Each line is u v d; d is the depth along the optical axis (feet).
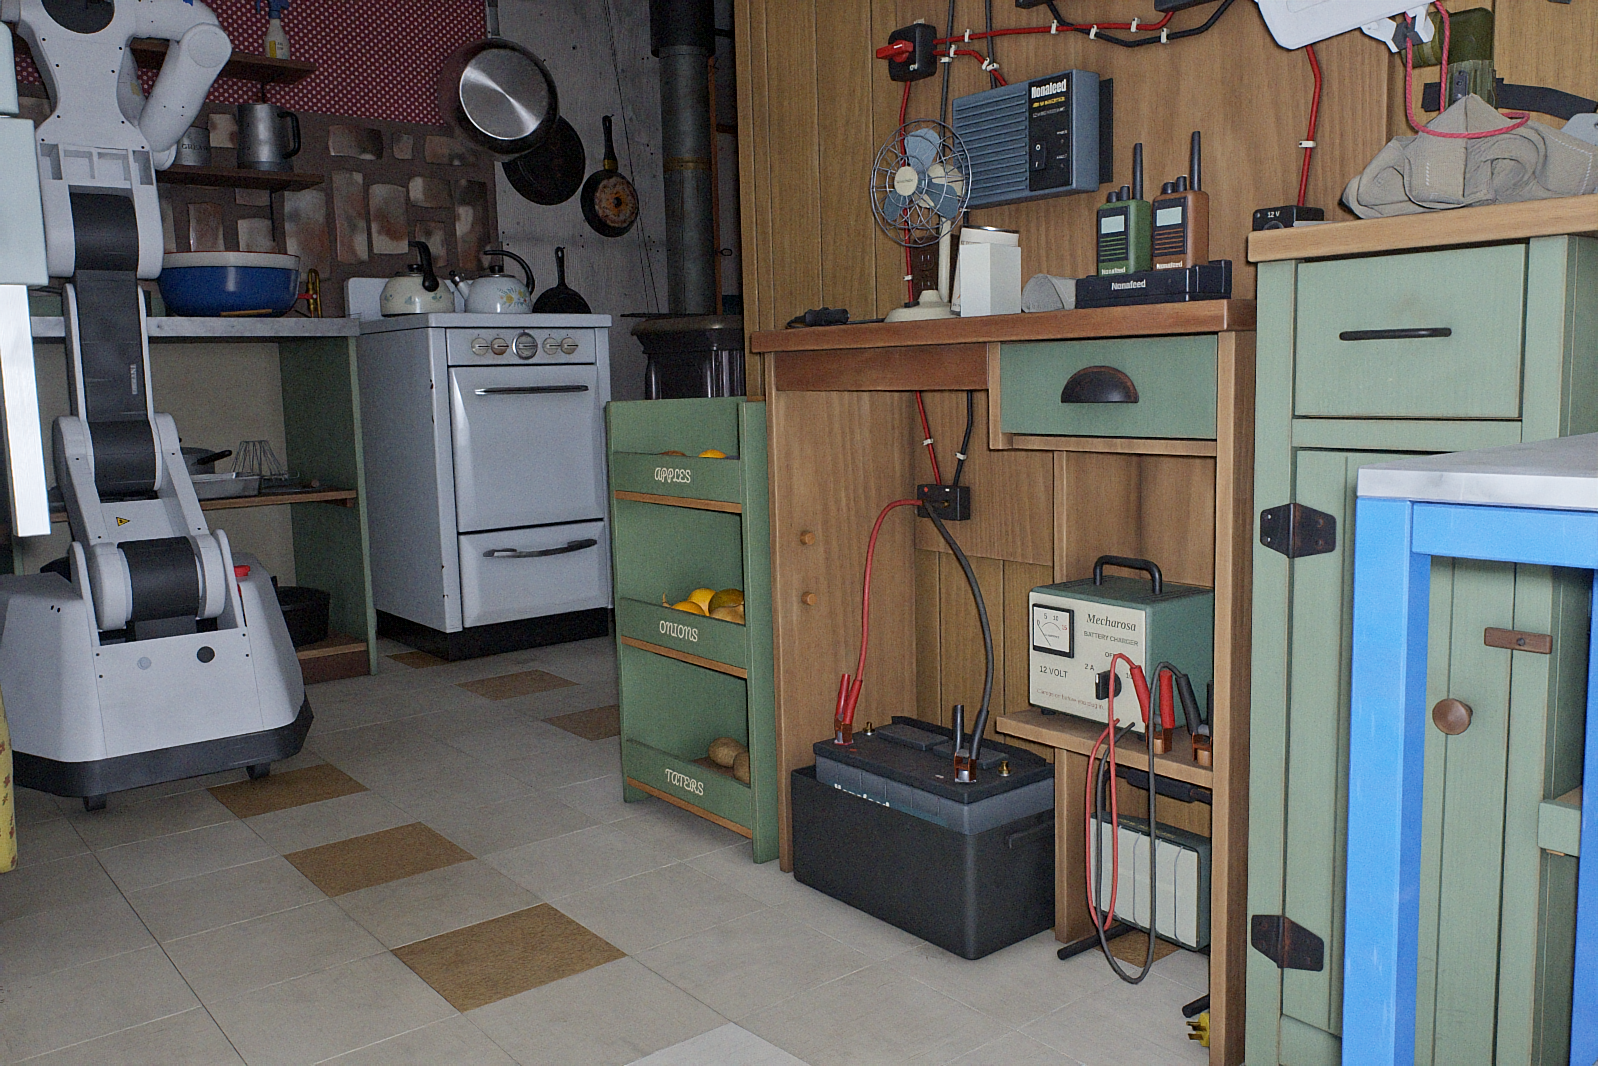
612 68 13.934
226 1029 4.950
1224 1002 4.419
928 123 6.342
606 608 12.261
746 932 5.692
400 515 11.701
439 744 8.763
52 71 7.965
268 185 11.554
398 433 11.551
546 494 11.517
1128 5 5.380
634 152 14.183
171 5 8.375
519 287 12.383
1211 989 4.454
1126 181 5.472
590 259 13.939
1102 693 4.798
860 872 5.842
